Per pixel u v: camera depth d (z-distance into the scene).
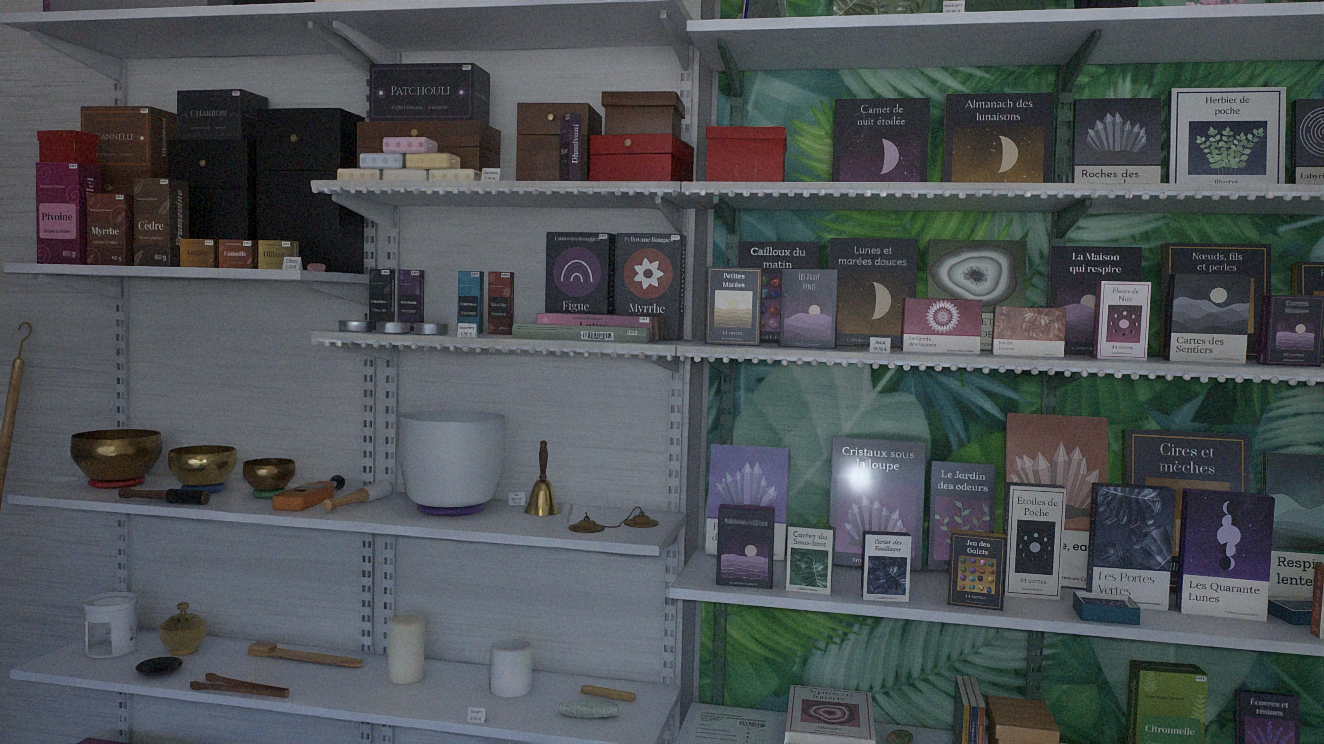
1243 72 1.696
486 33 1.829
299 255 1.937
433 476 1.788
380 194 1.785
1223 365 1.475
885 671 1.879
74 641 2.244
